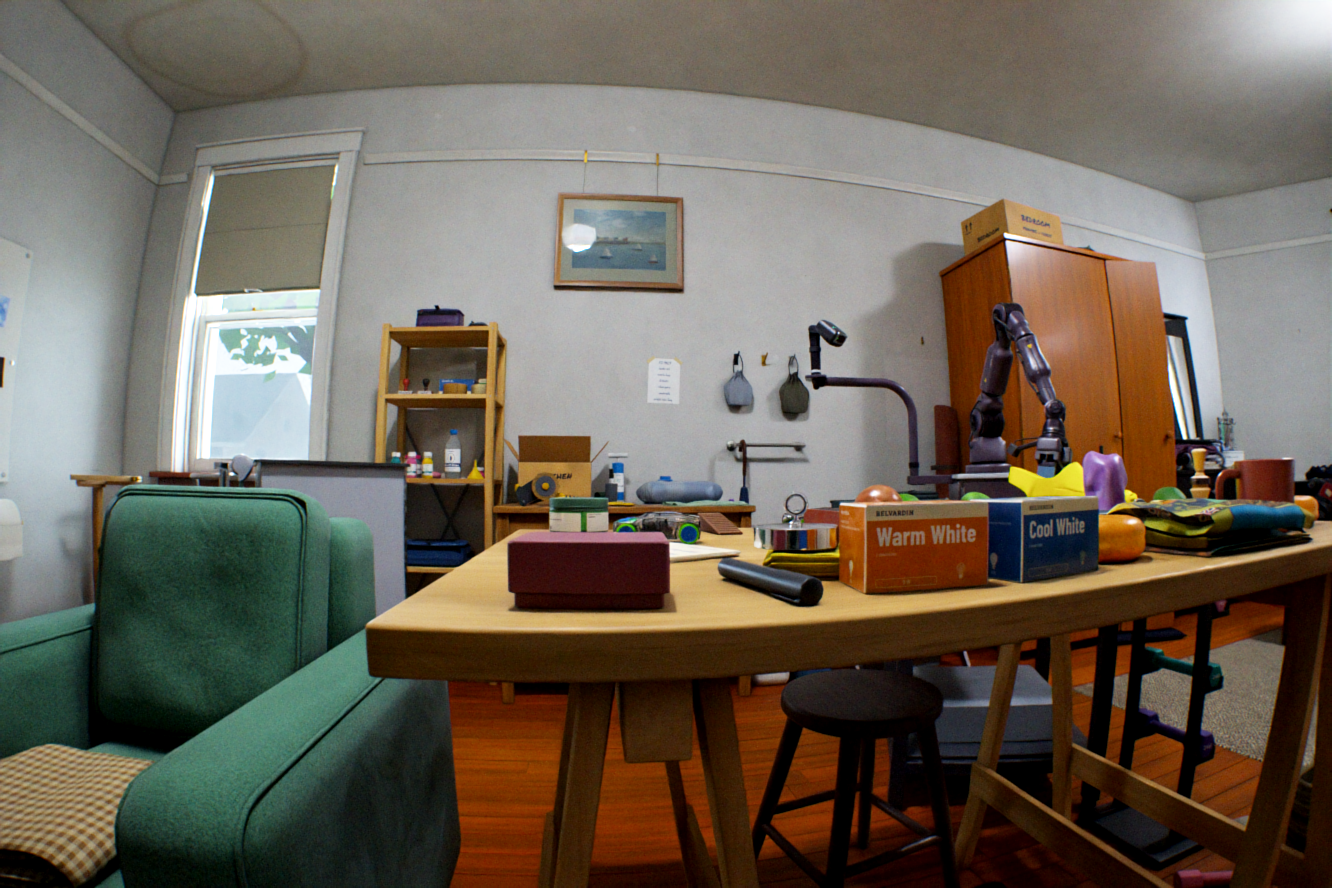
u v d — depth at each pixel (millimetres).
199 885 286
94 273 2133
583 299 2816
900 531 407
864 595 400
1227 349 3389
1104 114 2745
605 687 368
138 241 2432
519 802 1381
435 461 2671
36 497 1826
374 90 2731
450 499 2670
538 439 2388
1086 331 2532
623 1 2275
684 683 363
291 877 348
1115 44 2175
